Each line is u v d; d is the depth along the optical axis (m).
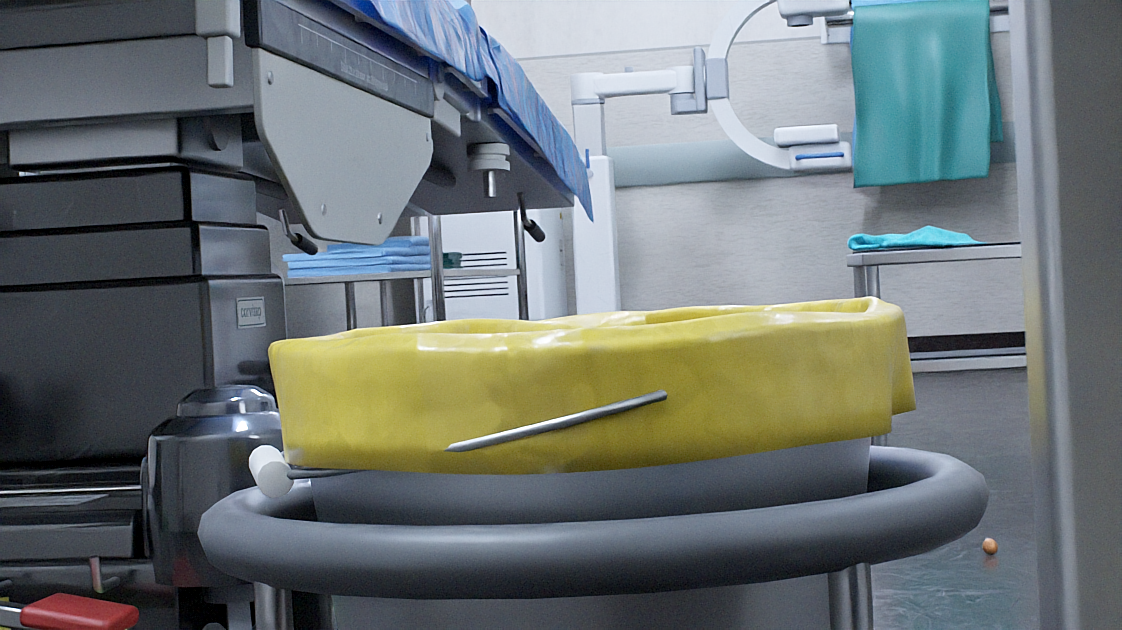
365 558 0.742
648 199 7.398
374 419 0.773
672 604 0.777
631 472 0.766
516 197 3.211
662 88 6.752
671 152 7.357
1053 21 0.246
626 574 0.718
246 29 1.601
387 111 2.040
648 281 7.405
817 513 0.743
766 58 7.314
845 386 0.793
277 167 1.655
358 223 1.898
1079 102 0.245
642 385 0.751
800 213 7.307
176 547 1.490
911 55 6.963
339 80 1.858
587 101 6.783
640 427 0.753
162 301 1.851
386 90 2.019
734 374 0.759
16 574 1.536
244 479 1.486
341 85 1.861
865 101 7.007
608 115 7.415
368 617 0.825
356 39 1.923
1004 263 7.191
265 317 2.020
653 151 7.369
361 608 0.828
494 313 6.639
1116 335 0.245
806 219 7.304
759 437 0.761
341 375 0.788
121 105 1.817
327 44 1.799
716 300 7.365
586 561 0.717
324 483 0.839
